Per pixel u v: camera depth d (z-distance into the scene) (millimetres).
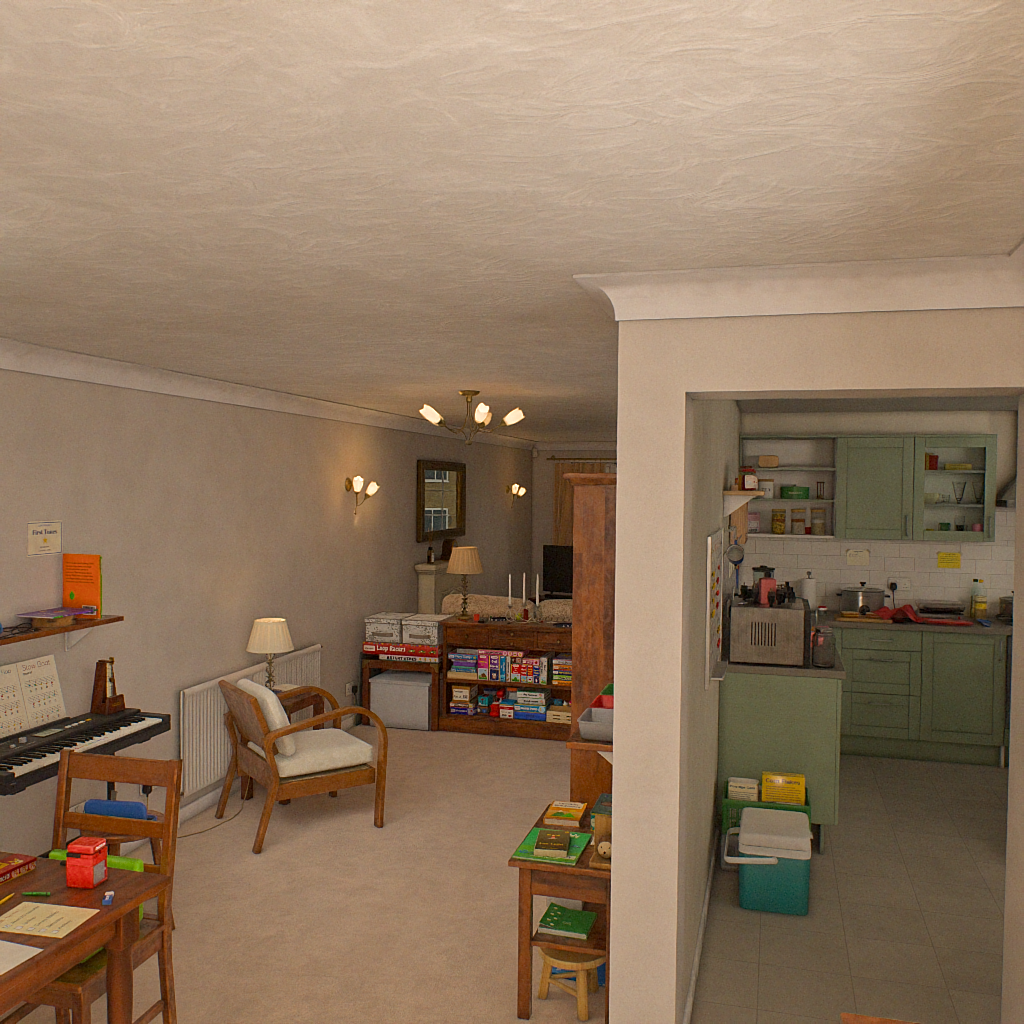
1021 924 2405
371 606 7389
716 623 4266
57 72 1286
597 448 11940
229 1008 3246
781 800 4416
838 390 2458
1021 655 2465
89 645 4338
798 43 1182
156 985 3388
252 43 1197
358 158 1621
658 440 2556
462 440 9462
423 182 1747
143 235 2140
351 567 7027
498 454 10698
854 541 6877
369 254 2301
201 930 3812
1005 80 1279
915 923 3934
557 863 3147
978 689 6157
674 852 2571
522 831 4953
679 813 2593
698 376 2524
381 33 1168
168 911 2918
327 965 3548
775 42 1180
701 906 3839
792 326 2457
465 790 5610
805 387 2452
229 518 5441
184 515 5024
